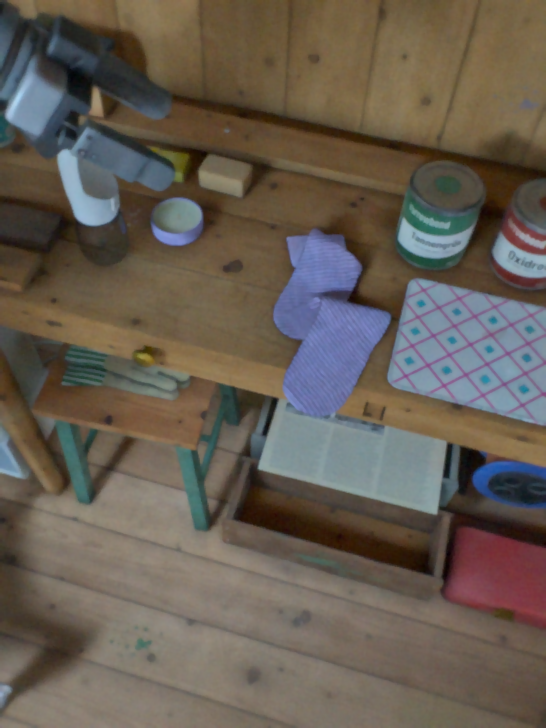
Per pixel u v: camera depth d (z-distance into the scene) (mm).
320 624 1586
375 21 1022
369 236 1050
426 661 1550
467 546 1606
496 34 989
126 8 1116
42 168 1108
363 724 1476
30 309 968
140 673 1516
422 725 1479
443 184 948
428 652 1561
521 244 944
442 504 1723
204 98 1216
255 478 1707
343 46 1067
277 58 1114
